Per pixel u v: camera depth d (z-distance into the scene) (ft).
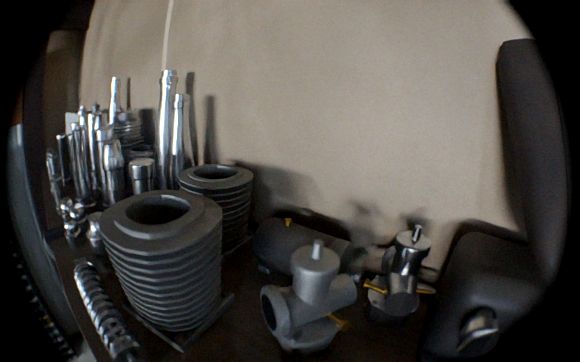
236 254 1.610
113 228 0.777
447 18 0.871
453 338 0.654
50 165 1.777
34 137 4.028
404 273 0.992
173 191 1.097
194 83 1.998
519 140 0.634
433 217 1.205
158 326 0.865
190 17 1.861
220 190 1.419
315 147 1.509
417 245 0.951
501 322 0.536
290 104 1.526
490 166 0.959
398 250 0.991
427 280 1.306
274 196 1.799
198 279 0.891
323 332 0.884
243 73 1.666
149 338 0.871
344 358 0.906
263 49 1.524
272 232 1.388
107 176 1.525
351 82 1.277
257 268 1.497
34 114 3.851
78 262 1.024
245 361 0.869
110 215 0.858
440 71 0.993
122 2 2.762
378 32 1.107
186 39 1.948
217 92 1.858
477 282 0.625
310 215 1.666
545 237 0.468
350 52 1.227
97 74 3.802
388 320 1.022
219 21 1.674
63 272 1.054
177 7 1.958
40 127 4.139
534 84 0.573
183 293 0.852
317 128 1.469
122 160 1.580
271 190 1.800
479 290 0.606
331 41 1.265
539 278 0.481
